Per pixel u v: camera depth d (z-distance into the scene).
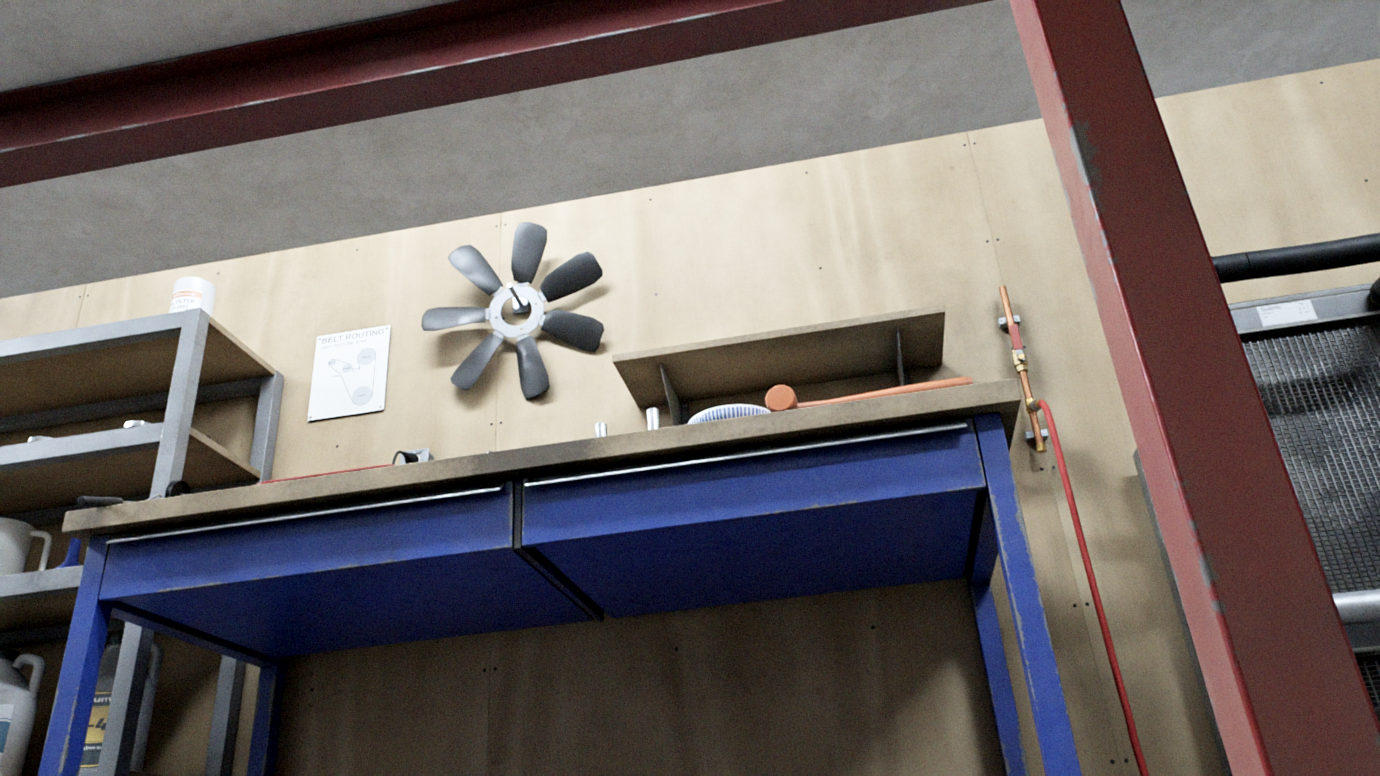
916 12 2.909
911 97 3.594
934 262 2.413
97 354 2.432
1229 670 0.328
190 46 3.181
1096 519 2.081
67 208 3.831
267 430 2.508
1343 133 2.360
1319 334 1.826
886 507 1.584
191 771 2.207
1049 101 0.452
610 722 2.085
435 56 3.103
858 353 2.213
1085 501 2.101
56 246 4.031
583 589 1.871
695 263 2.539
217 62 3.232
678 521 1.581
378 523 1.677
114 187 3.743
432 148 3.664
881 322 2.100
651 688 2.100
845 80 3.497
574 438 2.387
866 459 1.568
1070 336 2.267
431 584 1.782
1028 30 0.472
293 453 2.515
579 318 2.475
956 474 1.531
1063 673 1.965
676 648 2.126
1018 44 3.403
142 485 2.439
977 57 3.443
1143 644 1.962
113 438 2.197
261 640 2.035
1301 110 2.407
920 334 2.156
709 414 1.700
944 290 2.376
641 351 2.171
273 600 1.802
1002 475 1.517
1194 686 1.914
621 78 3.419
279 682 2.196
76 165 3.247
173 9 3.053
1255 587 0.333
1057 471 2.139
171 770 2.217
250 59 3.230
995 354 2.281
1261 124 2.411
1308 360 1.810
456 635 2.105
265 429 2.511
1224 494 0.347
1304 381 1.793
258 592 1.755
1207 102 2.465
